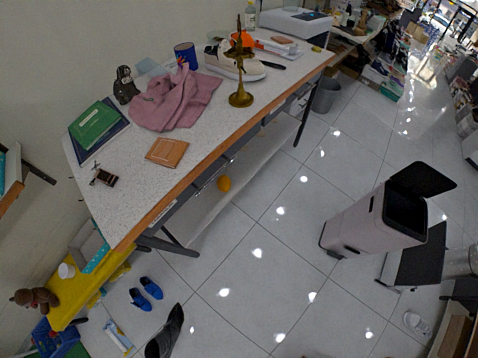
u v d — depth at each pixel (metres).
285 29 0.788
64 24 0.294
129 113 0.504
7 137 0.319
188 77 0.499
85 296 0.674
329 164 1.353
